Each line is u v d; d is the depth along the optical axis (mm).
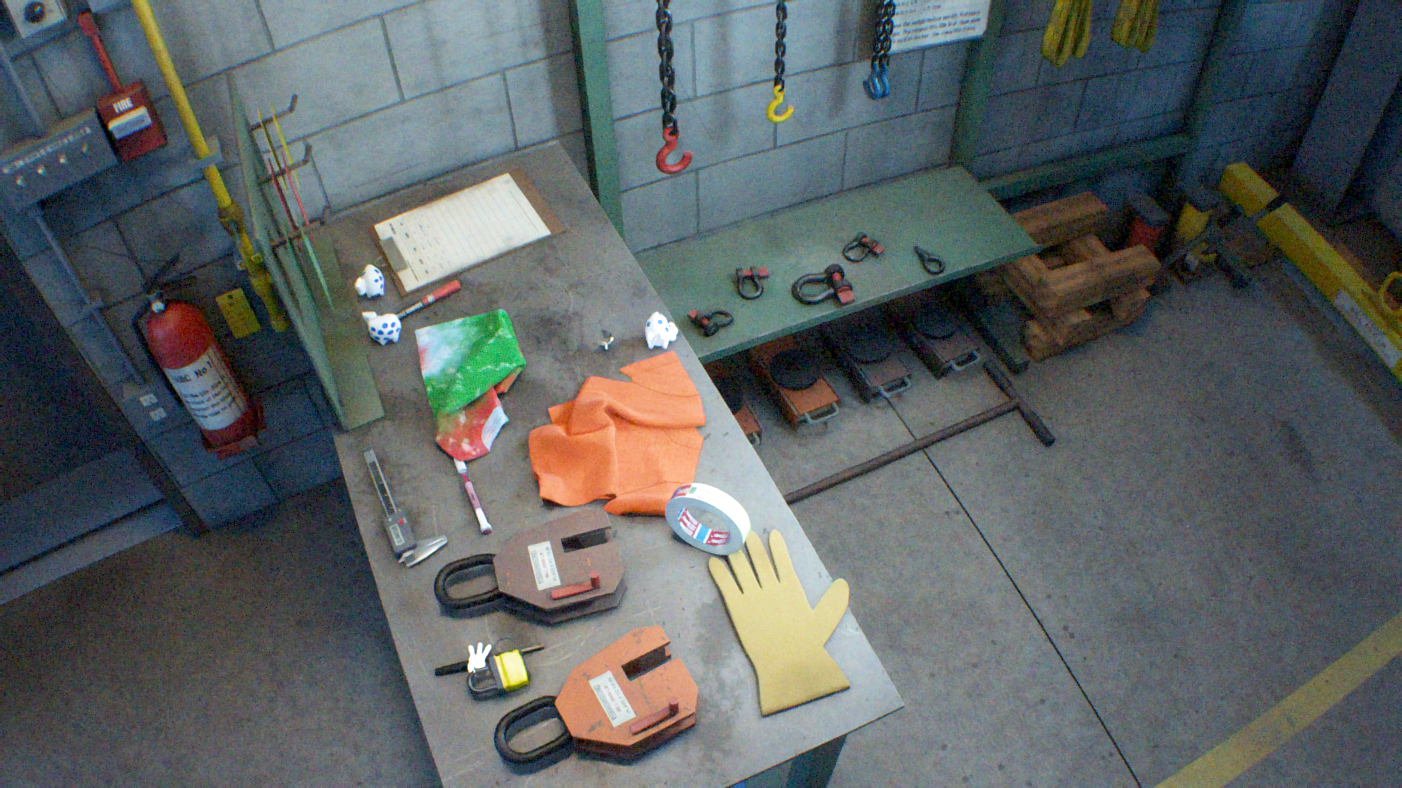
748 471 1433
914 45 2011
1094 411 2524
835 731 1222
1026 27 2154
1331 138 2759
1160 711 2071
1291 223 2652
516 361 1536
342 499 2497
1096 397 2549
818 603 1308
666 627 1311
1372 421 2470
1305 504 2333
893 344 2673
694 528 1359
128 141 1492
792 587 1323
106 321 1781
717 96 2026
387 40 1611
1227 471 2402
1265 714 2039
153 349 1792
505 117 1863
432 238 1736
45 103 1382
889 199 2337
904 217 2299
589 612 1320
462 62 1717
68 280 1691
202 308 1911
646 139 2053
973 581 2279
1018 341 2664
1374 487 2348
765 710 1234
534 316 1618
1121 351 2634
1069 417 2517
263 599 2353
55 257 1635
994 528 2351
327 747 2143
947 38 2024
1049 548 2313
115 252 1699
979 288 2746
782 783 1834
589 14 1673
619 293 1635
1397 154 2738
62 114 1416
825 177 2359
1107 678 2125
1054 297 2412
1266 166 3081
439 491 1444
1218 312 2710
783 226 2294
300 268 1297
